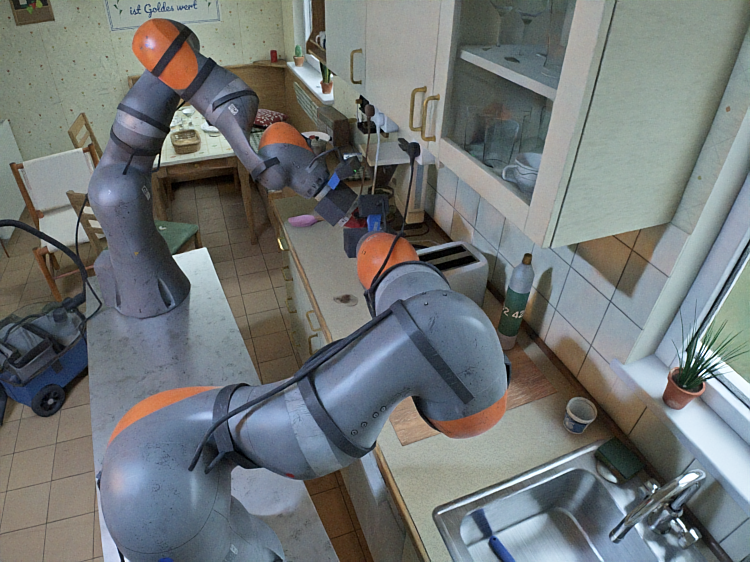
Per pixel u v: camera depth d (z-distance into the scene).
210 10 3.634
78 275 3.007
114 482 0.521
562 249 1.202
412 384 0.551
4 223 1.865
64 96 3.585
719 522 0.873
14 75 3.342
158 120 1.125
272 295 2.907
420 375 0.546
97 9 3.319
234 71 3.977
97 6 3.307
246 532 0.701
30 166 2.615
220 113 1.090
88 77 3.577
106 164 1.188
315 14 2.383
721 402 0.941
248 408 0.573
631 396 1.065
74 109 3.674
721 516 0.867
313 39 2.457
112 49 3.528
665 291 0.938
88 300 1.420
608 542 1.011
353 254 1.110
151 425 0.571
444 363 0.541
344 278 1.602
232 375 1.206
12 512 1.726
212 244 3.341
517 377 1.267
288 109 4.276
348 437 0.550
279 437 0.546
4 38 3.166
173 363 1.230
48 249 2.490
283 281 3.022
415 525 0.941
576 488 1.084
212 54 3.848
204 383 1.181
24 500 1.774
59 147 3.798
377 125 1.415
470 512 0.965
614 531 0.797
